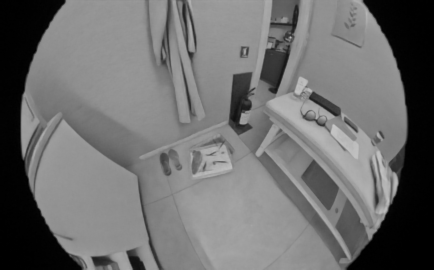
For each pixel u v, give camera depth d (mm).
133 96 552
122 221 327
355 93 647
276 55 1720
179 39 369
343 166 246
